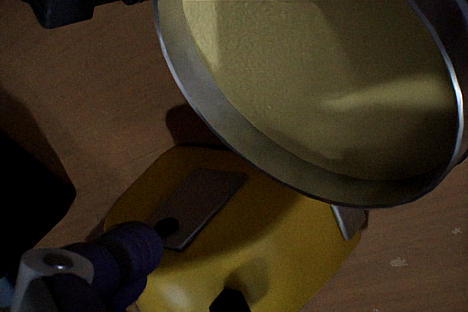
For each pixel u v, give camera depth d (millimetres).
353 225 333
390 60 250
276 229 312
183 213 330
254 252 310
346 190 280
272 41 269
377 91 259
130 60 359
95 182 423
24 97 413
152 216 335
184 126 365
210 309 309
